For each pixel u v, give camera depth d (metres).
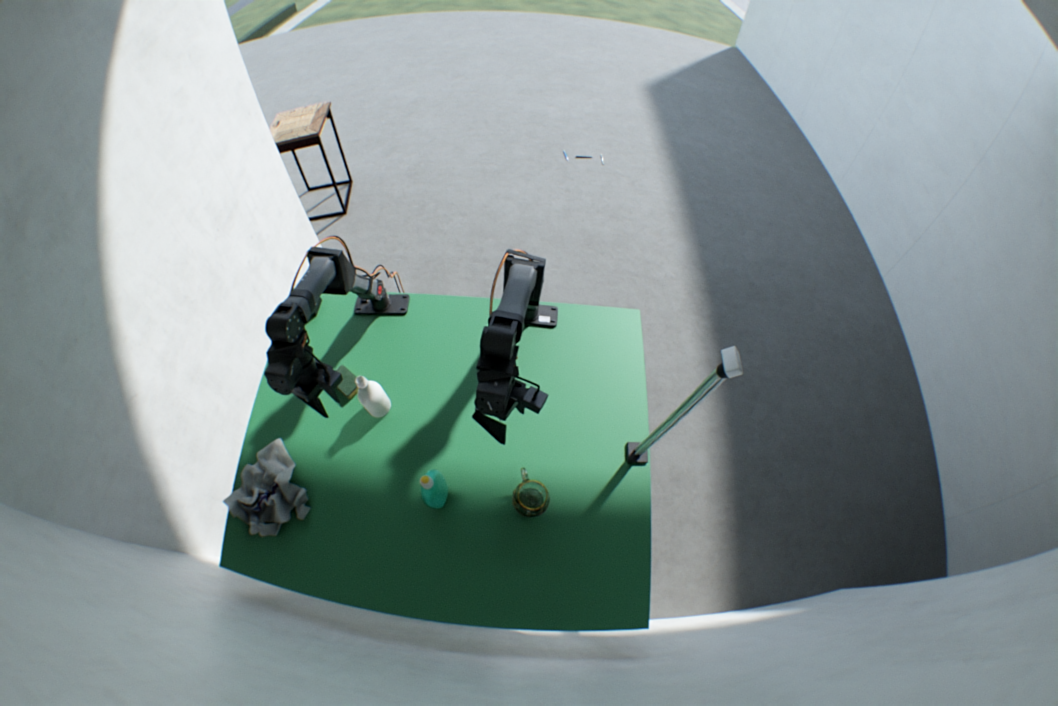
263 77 4.149
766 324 2.430
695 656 0.874
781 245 2.795
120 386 1.009
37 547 0.391
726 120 3.679
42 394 0.648
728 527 1.830
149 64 0.838
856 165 2.946
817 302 2.546
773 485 1.929
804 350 2.346
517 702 0.581
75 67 0.524
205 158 1.320
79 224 0.751
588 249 2.654
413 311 1.354
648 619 0.920
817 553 1.728
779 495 1.901
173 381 1.306
